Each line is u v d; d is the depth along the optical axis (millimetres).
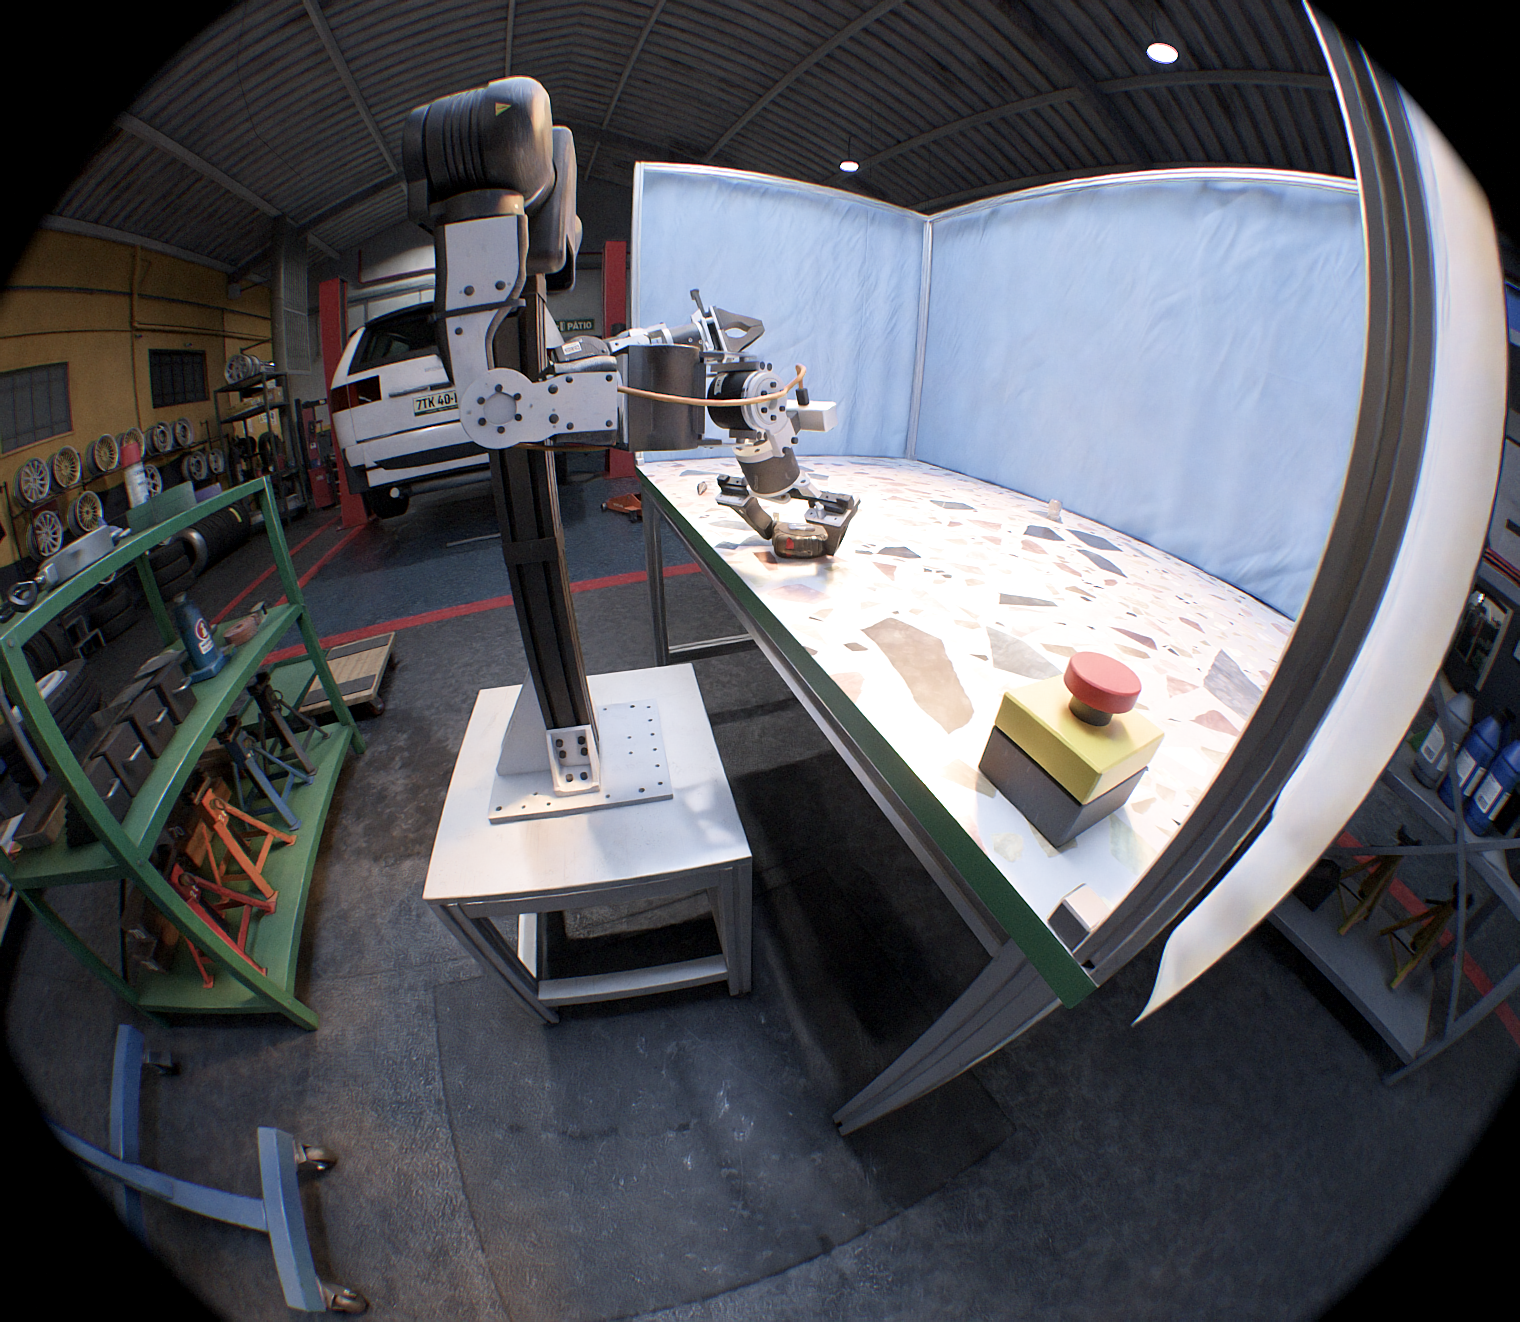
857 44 2378
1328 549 65
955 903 251
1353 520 57
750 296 1036
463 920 479
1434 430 70
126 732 342
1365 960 463
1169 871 119
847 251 1041
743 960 699
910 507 811
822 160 5059
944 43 2023
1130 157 2374
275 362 3816
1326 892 612
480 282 229
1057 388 889
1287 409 448
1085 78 1671
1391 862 478
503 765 608
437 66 1830
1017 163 3662
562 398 300
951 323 1125
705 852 547
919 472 1195
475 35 1621
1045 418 950
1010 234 834
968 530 705
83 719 682
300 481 4909
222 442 3423
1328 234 216
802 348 1154
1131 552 712
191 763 457
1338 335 300
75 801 176
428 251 5899
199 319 2572
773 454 436
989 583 511
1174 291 552
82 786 191
